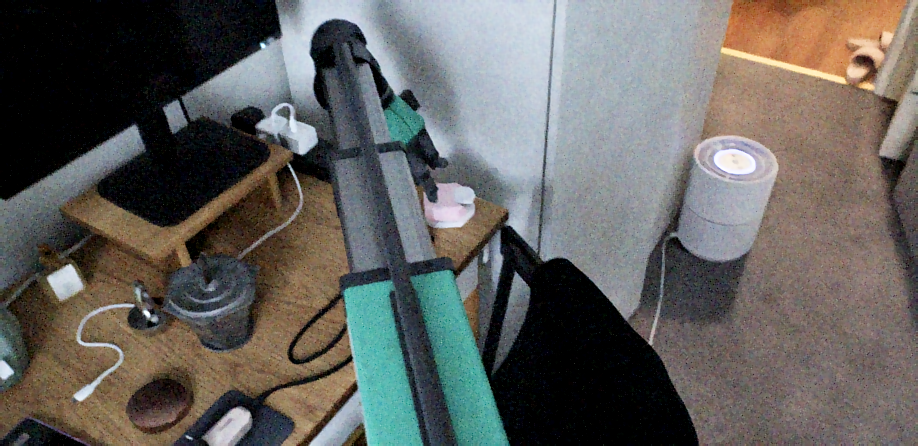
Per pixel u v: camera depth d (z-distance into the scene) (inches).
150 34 38.73
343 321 40.17
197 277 37.57
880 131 103.00
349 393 37.26
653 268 84.64
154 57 39.45
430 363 20.23
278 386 36.54
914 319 78.52
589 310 36.49
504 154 48.98
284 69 56.94
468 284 46.58
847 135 102.46
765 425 69.57
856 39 119.21
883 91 108.72
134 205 41.41
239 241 44.91
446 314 22.96
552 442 37.19
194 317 35.97
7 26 32.58
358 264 25.06
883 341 76.48
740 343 76.62
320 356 38.48
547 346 38.08
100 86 37.43
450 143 51.07
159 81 40.27
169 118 49.33
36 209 43.50
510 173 49.75
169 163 44.16
